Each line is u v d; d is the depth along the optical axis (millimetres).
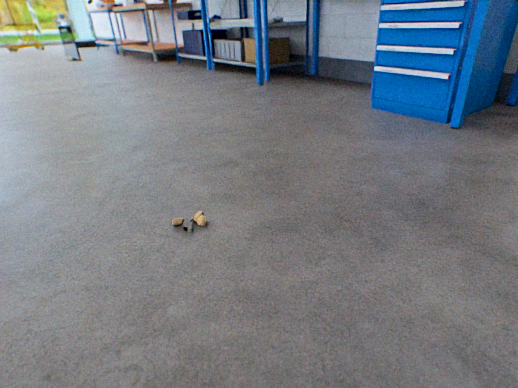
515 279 872
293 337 743
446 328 747
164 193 1380
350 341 728
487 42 1966
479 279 876
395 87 2212
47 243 1098
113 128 2241
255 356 705
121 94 3257
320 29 3516
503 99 2389
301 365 683
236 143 1877
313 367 678
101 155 1799
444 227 1088
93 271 965
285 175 1485
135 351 727
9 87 3862
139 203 1313
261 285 891
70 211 1278
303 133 1984
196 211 1242
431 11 1893
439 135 1861
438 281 876
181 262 987
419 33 1982
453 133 1881
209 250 1033
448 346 708
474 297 823
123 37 8935
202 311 819
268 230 1116
